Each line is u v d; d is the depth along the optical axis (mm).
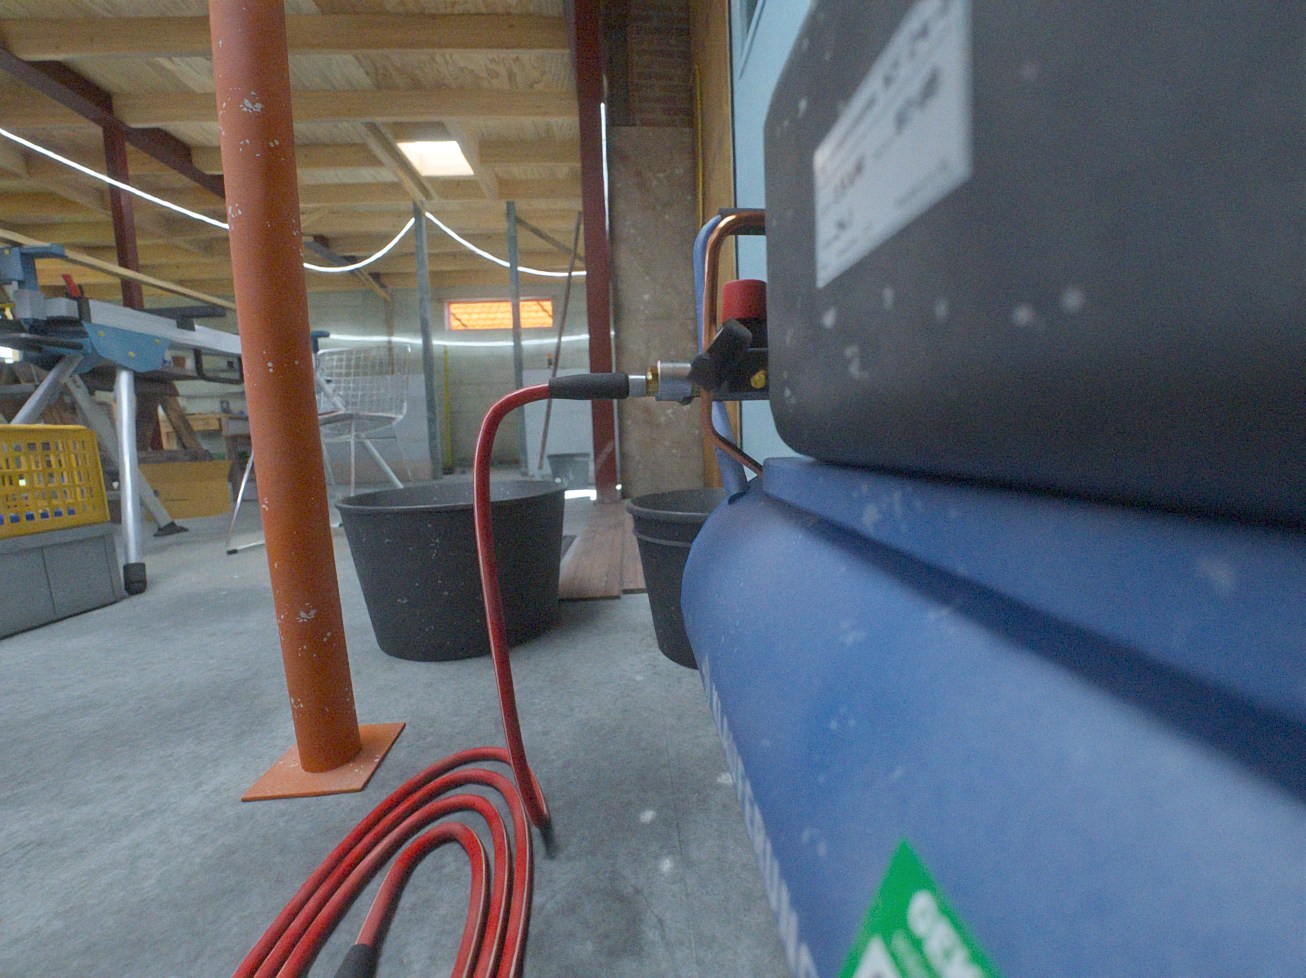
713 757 519
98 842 406
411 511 695
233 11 404
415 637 753
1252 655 60
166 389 3025
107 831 419
